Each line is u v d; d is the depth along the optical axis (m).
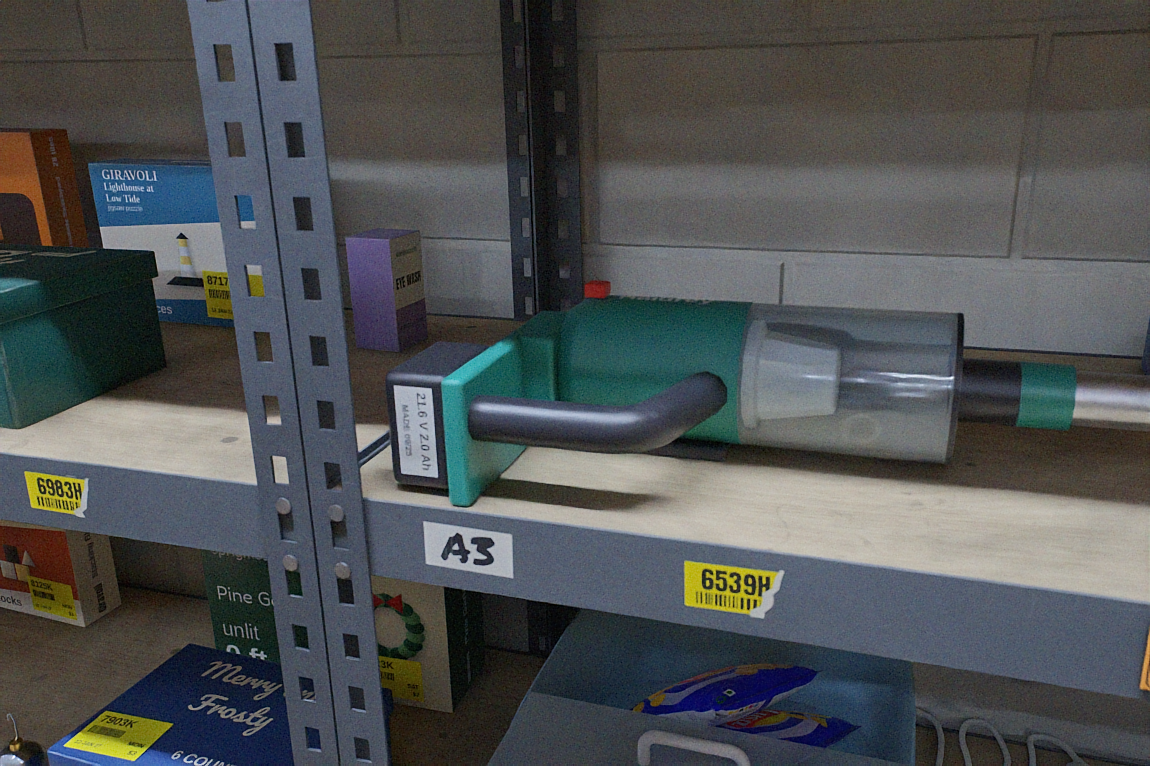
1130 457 0.672
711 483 0.646
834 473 0.657
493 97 1.017
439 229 1.084
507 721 1.078
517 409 0.596
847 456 0.684
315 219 0.576
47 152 1.106
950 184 0.905
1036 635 0.519
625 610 0.596
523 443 0.602
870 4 0.880
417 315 0.978
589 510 0.612
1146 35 0.824
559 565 0.601
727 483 0.646
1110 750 1.026
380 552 0.642
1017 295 0.917
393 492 0.645
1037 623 0.517
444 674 1.079
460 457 0.608
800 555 0.548
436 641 1.068
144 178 1.038
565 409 0.589
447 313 1.115
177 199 1.031
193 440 0.744
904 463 0.670
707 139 0.961
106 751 0.884
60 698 1.143
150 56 1.137
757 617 0.568
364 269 0.940
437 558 0.628
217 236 1.028
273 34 0.548
